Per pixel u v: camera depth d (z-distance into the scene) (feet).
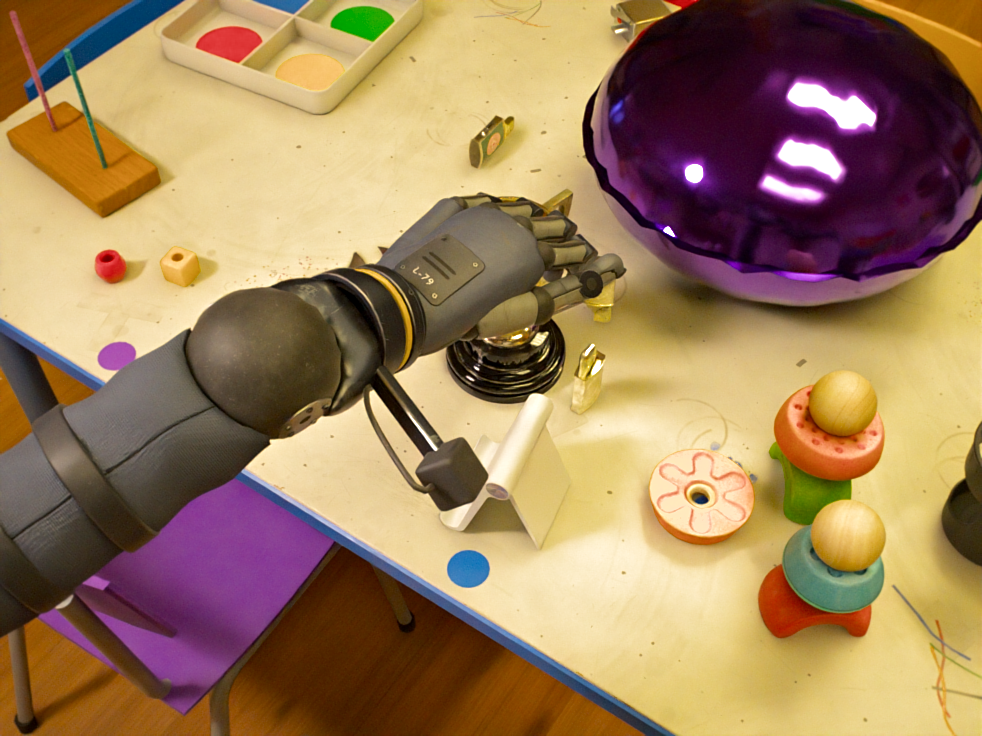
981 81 4.203
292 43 4.009
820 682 2.566
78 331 3.165
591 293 2.143
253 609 3.577
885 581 2.732
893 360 3.171
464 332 2.005
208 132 3.714
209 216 3.467
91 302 3.234
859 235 2.801
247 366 1.650
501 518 2.817
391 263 1.997
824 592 2.447
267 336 1.662
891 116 2.836
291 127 3.741
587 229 3.471
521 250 2.044
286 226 3.448
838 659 2.602
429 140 3.716
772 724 2.501
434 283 1.967
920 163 2.826
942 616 2.677
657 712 2.512
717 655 2.601
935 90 2.931
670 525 2.735
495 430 2.986
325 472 2.890
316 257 3.368
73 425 1.634
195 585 3.645
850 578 2.435
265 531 3.771
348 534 2.786
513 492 2.620
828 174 2.770
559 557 2.751
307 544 3.728
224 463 1.685
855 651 2.615
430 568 2.724
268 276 3.315
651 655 2.597
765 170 2.785
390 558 2.743
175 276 3.250
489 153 3.634
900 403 3.075
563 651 2.598
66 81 3.864
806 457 2.649
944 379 3.132
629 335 3.205
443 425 2.992
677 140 2.882
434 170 3.624
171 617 3.568
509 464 2.580
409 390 3.063
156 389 1.646
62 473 1.590
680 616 2.660
